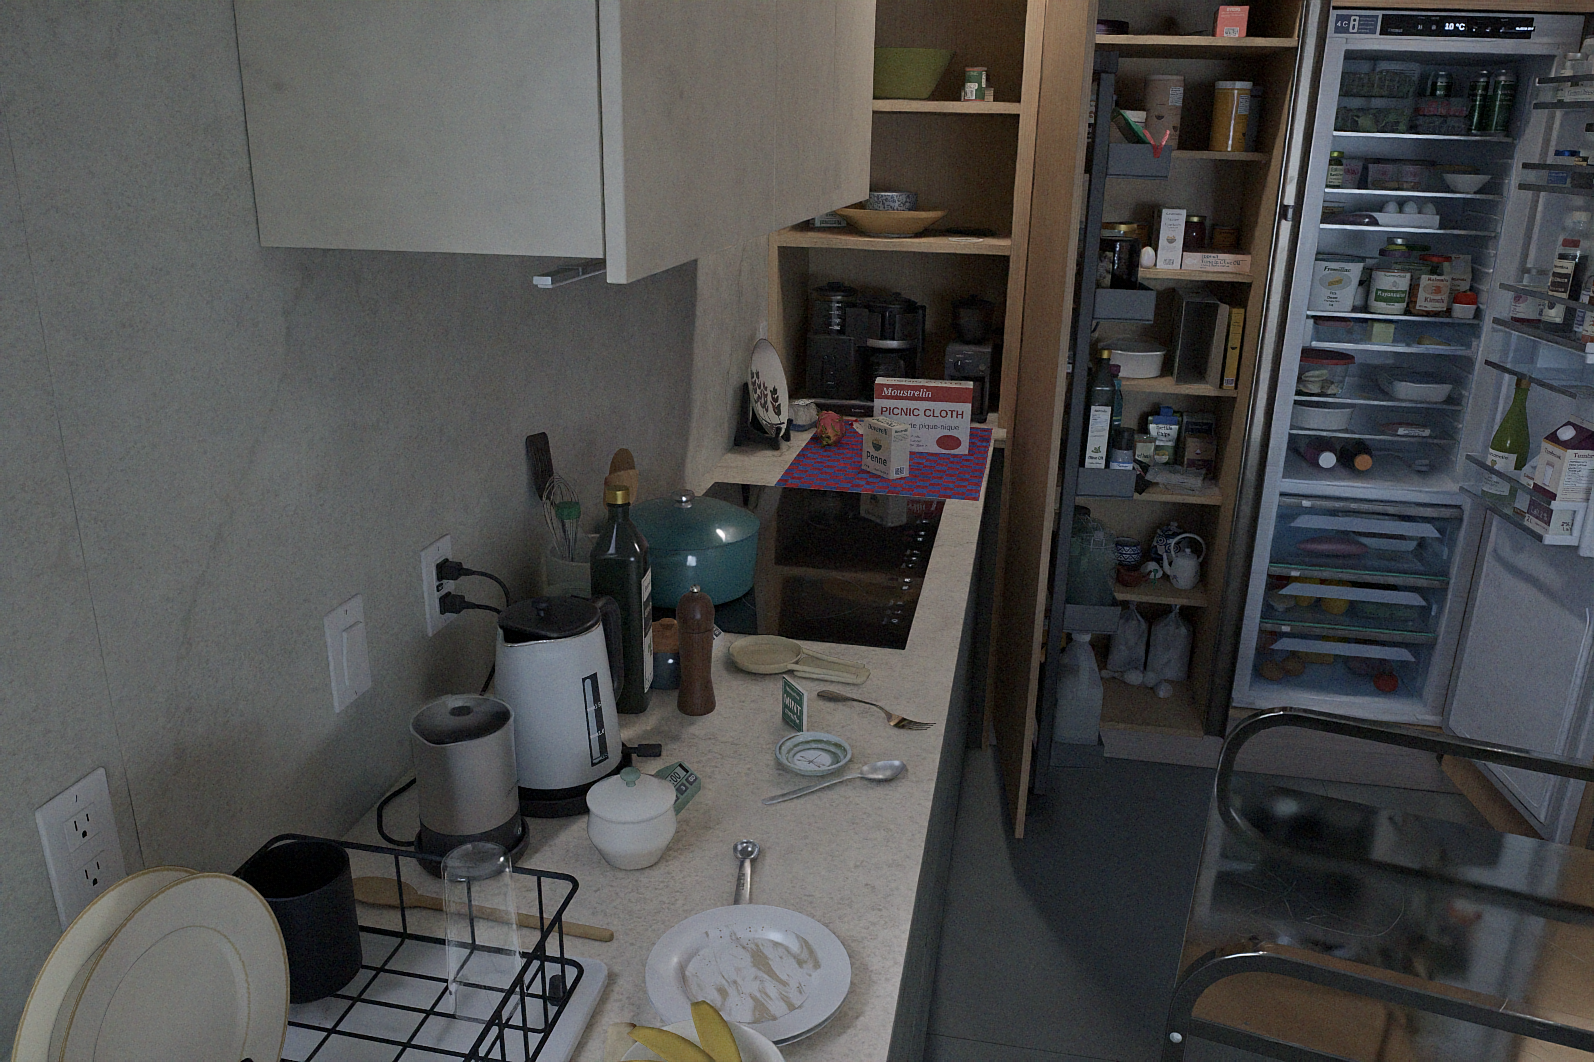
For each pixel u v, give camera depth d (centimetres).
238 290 106.0
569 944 114.2
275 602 115.4
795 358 352.1
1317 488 304.5
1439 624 308.3
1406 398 305.7
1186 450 337.9
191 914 82.3
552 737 133.6
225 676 108.6
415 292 137.1
